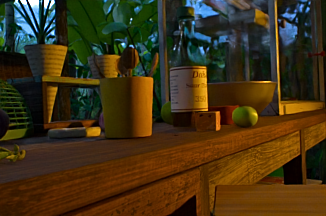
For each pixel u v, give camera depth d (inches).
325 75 105.79
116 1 252.31
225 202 12.83
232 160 21.13
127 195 11.57
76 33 226.93
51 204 8.43
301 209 11.62
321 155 103.81
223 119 26.64
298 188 14.51
